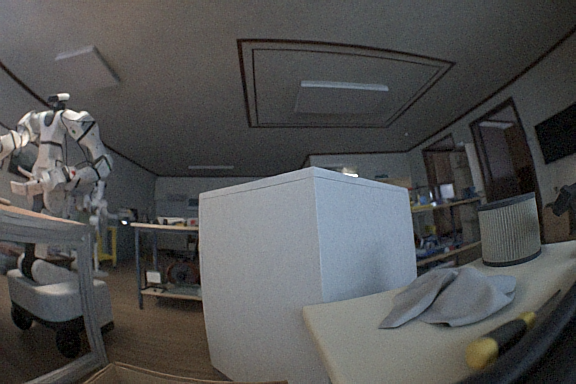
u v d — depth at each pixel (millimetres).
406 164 5368
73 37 1297
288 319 499
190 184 6120
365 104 2966
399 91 2810
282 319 510
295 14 1634
